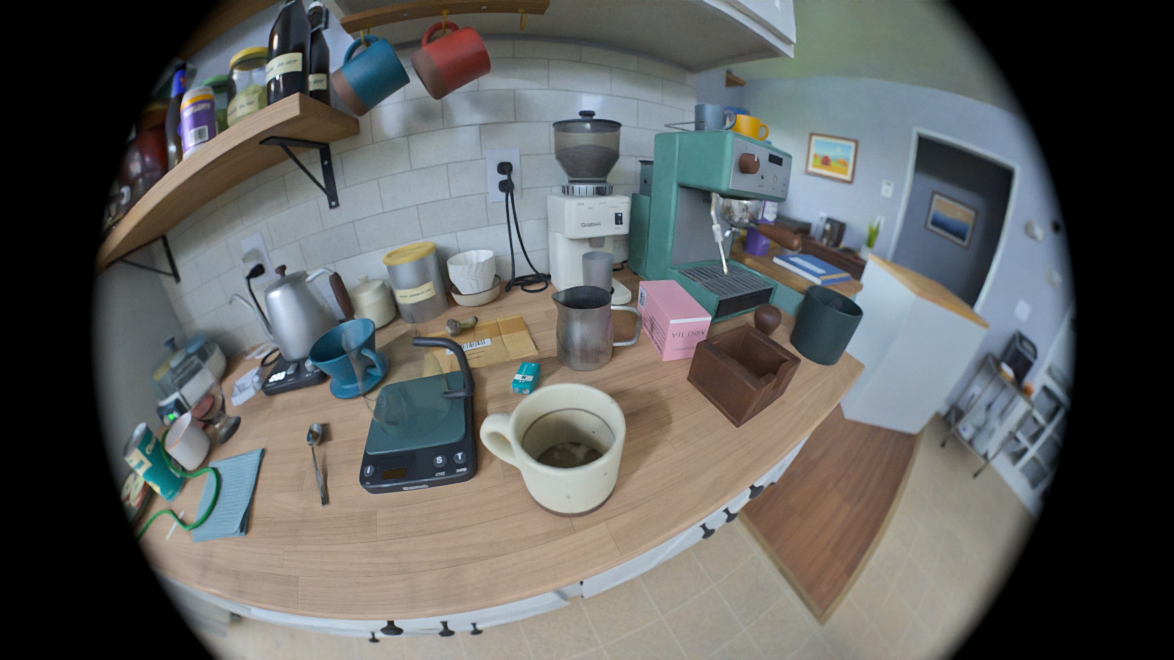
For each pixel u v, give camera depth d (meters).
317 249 0.419
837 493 0.869
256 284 0.362
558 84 0.452
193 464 0.116
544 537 0.197
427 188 0.473
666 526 0.202
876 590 0.408
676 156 0.426
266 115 0.130
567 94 0.472
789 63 1.308
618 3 0.261
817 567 0.619
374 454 0.227
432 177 0.466
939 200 1.201
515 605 0.303
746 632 0.497
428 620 0.249
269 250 0.355
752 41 0.299
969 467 0.556
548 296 0.578
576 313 0.337
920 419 0.928
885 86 0.811
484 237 0.579
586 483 0.171
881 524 0.644
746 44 0.319
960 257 1.131
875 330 1.106
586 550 0.187
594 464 0.165
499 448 0.224
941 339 0.719
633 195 0.583
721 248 0.420
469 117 0.430
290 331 0.319
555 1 0.256
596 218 0.449
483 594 0.149
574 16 0.308
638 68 0.478
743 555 0.759
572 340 0.357
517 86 0.428
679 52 0.433
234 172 0.184
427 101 0.378
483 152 0.481
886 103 0.890
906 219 1.692
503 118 0.457
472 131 0.449
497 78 0.404
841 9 0.413
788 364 0.280
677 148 0.418
